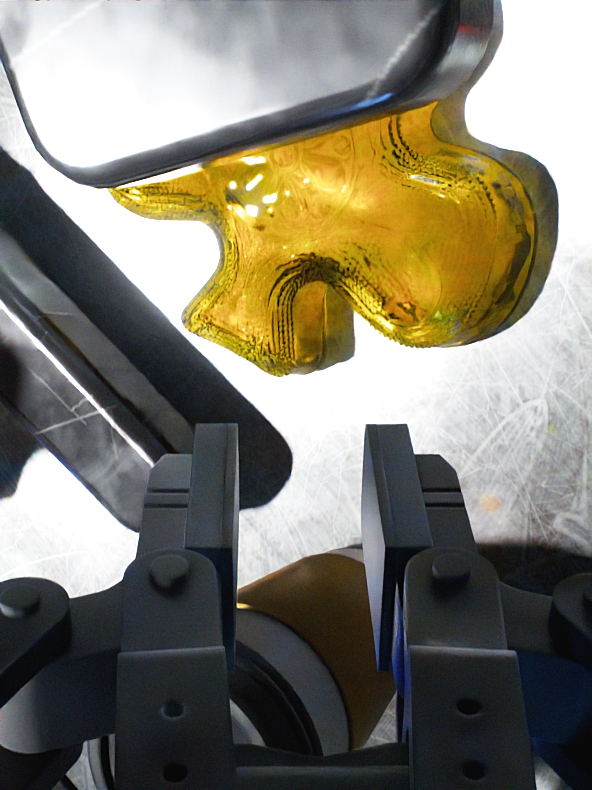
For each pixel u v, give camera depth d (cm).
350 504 38.3
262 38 14.8
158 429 37.1
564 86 32.1
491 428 35.4
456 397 35.7
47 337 37.7
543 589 35.8
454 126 33.7
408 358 36.1
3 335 38.3
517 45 32.4
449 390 35.7
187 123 15.6
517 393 34.8
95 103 16.2
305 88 14.7
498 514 36.0
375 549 17.7
